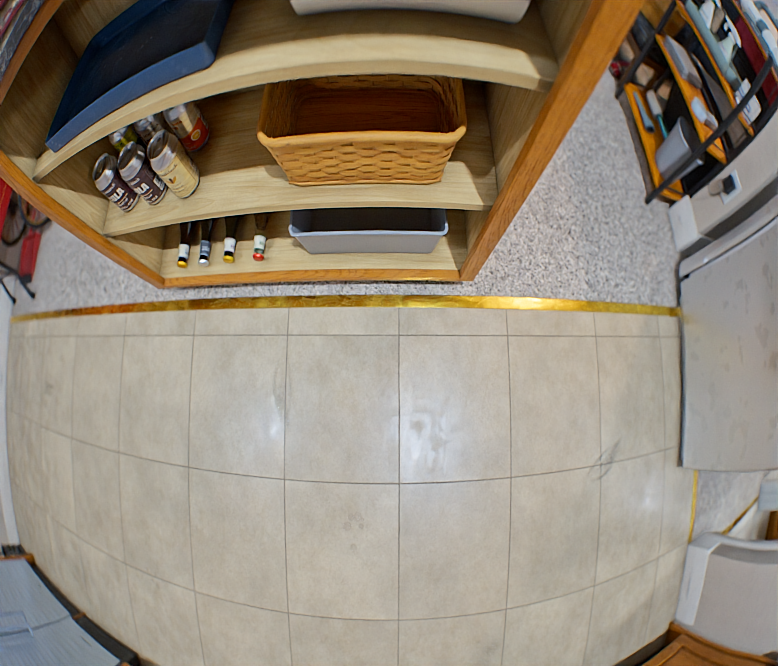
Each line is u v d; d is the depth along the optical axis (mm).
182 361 869
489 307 894
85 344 873
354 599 776
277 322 887
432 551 798
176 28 315
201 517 802
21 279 788
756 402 462
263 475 825
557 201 953
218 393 856
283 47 301
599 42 209
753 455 441
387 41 301
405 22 307
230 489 817
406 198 553
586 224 943
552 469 829
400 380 865
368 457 835
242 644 744
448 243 810
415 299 896
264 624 758
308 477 826
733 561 484
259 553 791
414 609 772
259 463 829
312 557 793
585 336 886
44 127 294
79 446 817
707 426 685
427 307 895
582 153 987
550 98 299
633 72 887
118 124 305
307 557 793
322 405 854
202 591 766
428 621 767
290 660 742
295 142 429
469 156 569
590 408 853
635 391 860
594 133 1005
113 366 863
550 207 949
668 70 787
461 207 565
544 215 944
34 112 244
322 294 900
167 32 315
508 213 513
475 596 777
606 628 742
